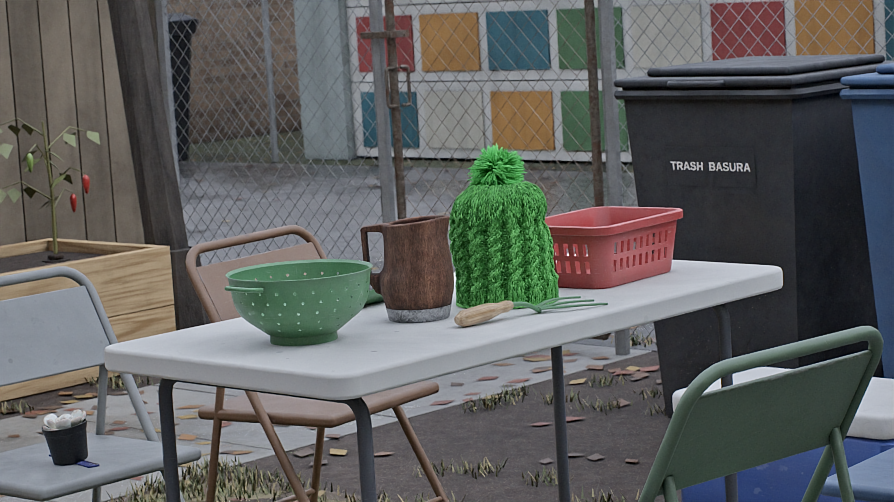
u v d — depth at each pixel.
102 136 8.857
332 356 3.601
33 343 4.434
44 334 4.462
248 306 3.691
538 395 6.984
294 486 4.661
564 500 4.637
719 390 3.117
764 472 4.862
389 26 8.115
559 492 4.641
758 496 4.884
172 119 9.035
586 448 6.195
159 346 3.801
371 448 3.545
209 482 4.832
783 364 6.093
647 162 6.275
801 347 3.187
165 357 3.709
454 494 5.751
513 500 5.650
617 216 4.414
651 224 4.215
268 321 3.685
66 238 8.748
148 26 8.419
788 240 6.000
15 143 8.550
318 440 5.135
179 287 8.304
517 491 5.743
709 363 6.266
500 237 3.965
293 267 3.882
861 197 6.209
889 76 5.672
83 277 4.585
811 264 6.056
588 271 4.372
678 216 4.290
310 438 6.526
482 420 6.655
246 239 4.922
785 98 5.899
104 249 8.098
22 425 6.976
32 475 4.231
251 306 3.686
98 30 8.819
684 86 6.057
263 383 3.547
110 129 8.885
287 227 5.043
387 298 3.899
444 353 3.592
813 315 6.089
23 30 8.554
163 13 8.976
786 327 6.061
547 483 5.810
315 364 3.537
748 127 6.016
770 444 3.296
